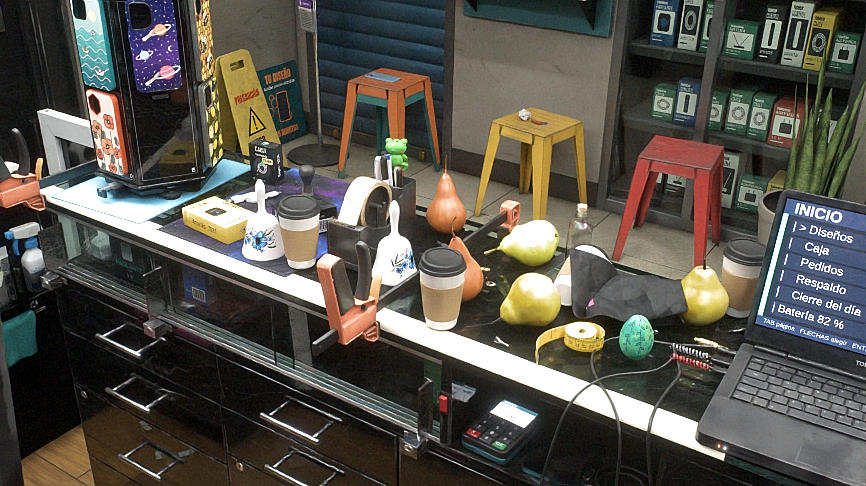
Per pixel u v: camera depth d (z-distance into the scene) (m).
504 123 3.732
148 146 1.554
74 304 1.722
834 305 1.119
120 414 1.784
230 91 4.029
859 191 3.381
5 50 2.096
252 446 1.558
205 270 1.445
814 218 1.121
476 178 4.355
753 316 1.170
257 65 4.502
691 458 1.044
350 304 1.166
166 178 1.592
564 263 1.321
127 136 1.538
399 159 1.446
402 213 1.442
